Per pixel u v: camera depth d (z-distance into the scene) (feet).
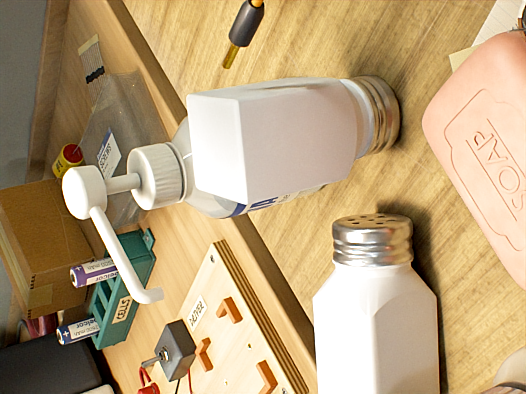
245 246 1.706
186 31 1.715
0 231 2.706
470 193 0.988
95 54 2.195
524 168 0.901
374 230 1.138
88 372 2.667
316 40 1.327
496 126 0.925
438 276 1.196
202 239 1.874
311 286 1.508
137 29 2.037
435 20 1.088
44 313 2.687
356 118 1.116
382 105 1.162
